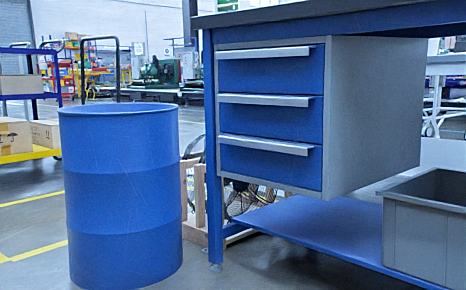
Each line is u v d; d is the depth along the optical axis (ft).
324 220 5.416
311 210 5.787
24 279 5.338
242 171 4.780
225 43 4.712
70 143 4.812
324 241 4.783
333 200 6.201
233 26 4.612
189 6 47.240
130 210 4.819
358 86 4.212
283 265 5.451
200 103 30.115
